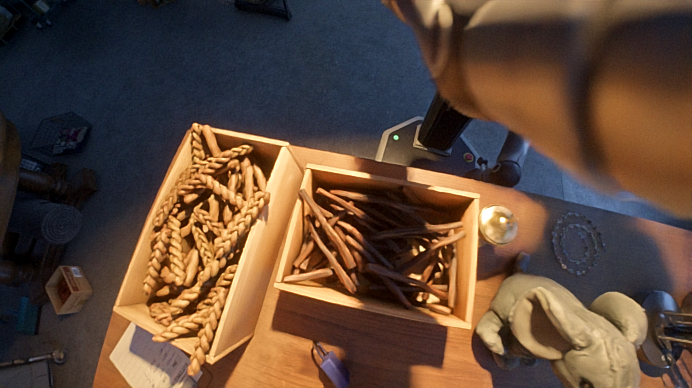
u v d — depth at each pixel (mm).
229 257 320
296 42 1643
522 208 443
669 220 1037
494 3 72
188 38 1787
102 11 2236
